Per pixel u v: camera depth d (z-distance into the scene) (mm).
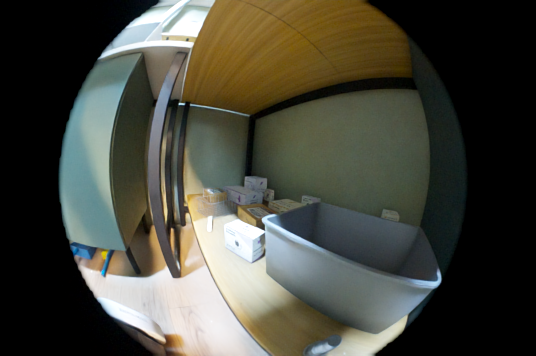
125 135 265
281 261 188
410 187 258
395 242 158
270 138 927
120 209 241
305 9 92
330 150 564
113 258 218
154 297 196
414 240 114
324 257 126
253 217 409
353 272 94
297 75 430
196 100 675
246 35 218
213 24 148
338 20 94
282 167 836
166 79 242
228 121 936
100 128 127
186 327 143
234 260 262
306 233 317
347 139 486
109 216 179
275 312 130
